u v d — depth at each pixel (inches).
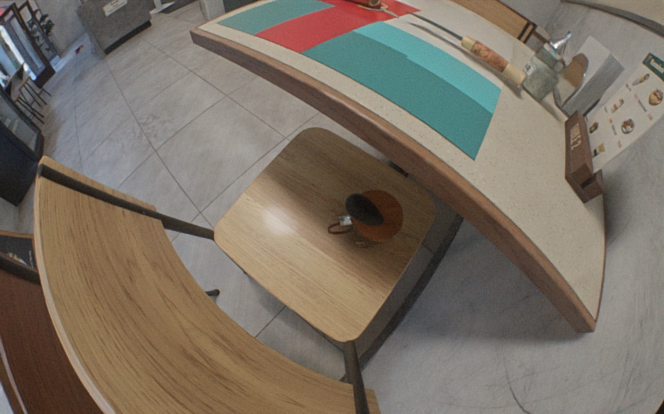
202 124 44.08
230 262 32.62
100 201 6.31
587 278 4.86
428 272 31.35
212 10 55.08
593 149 5.99
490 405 6.60
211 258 32.61
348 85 7.73
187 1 91.85
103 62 62.91
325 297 15.37
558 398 3.43
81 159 39.07
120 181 37.12
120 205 7.52
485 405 6.88
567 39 5.49
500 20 20.50
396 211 14.12
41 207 3.08
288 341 28.32
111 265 5.05
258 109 46.29
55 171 4.09
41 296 4.29
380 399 15.58
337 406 5.87
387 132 6.89
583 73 6.99
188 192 37.12
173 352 4.48
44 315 3.85
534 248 5.41
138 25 69.39
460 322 15.83
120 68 57.79
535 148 7.41
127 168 38.56
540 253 5.34
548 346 6.26
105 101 49.00
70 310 2.51
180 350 4.77
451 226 36.31
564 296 4.81
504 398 6.23
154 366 3.50
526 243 5.48
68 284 2.93
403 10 12.53
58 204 3.90
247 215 17.64
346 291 15.63
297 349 27.89
